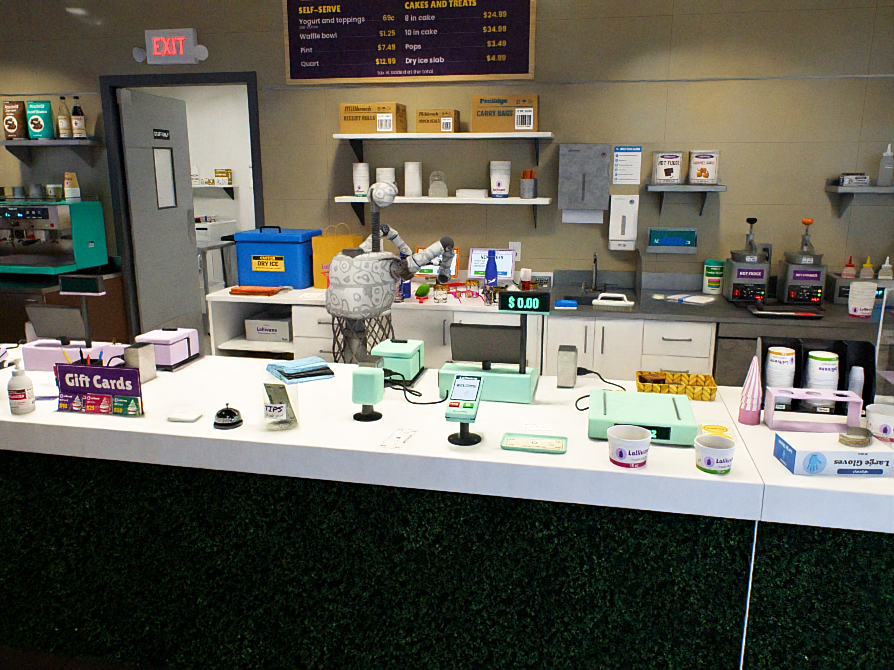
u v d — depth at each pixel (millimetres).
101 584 2349
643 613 1945
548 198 4151
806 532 1815
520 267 4385
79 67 4693
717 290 4055
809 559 1847
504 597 2053
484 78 4155
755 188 4014
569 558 1958
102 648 2406
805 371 2259
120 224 4872
